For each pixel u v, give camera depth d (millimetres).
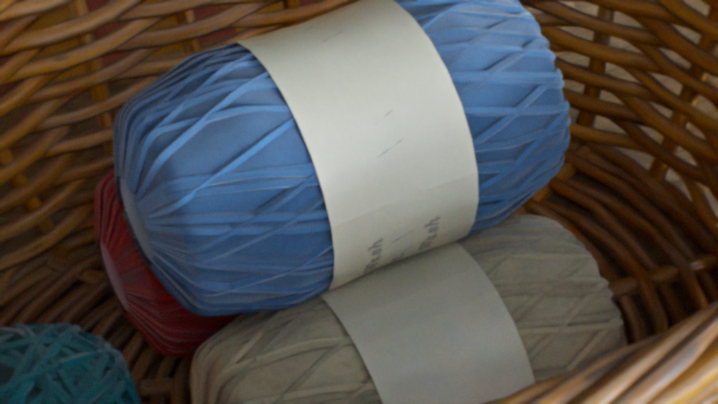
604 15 535
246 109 374
